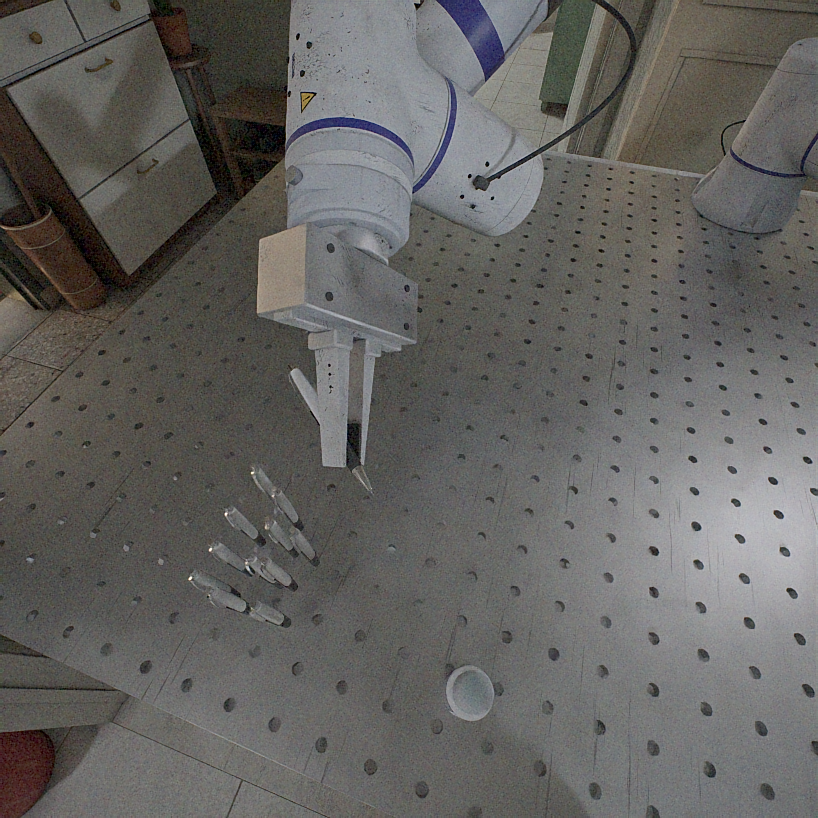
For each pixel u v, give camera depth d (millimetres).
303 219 302
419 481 570
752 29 1182
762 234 893
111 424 621
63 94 1518
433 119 329
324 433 312
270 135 2262
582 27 2721
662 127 1419
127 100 1751
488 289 791
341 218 291
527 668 448
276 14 1961
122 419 626
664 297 780
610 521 539
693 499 556
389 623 472
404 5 310
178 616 487
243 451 596
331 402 307
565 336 723
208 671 446
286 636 465
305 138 292
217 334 724
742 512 546
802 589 493
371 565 508
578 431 629
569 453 595
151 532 530
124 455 592
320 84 287
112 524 536
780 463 586
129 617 475
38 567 505
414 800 389
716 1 1158
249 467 581
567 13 2690
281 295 271
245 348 706
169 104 1946
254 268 825
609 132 1908
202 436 609
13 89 1375
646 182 1012
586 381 682
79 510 546
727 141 1397
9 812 903
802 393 655
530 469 580
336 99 284
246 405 640
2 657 747
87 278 1856
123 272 1953
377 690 437
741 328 735
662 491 562
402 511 559
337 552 516
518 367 684
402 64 305
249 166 2632
